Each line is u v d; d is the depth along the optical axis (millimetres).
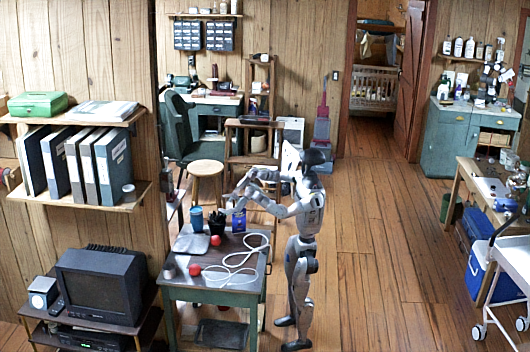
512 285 3126
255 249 2452
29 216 2389
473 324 3015
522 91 6825
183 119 4266
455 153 4994
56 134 1979
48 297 2166
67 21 1894
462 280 3484
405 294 3334
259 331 2608
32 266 2554
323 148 5206
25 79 2033
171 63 5331
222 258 2391
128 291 2020
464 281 3472
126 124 1850
